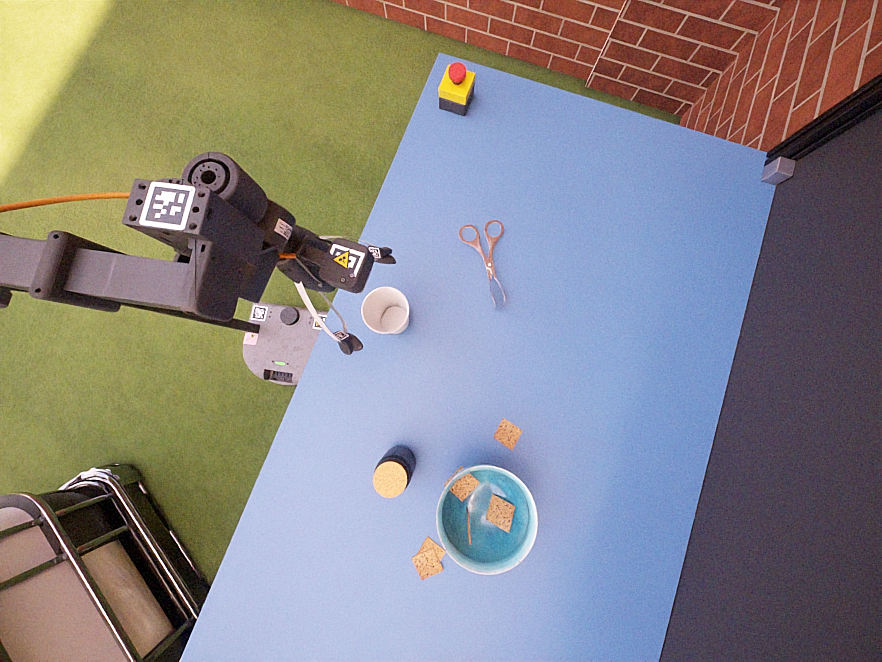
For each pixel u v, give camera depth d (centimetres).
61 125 155.0
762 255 67.9
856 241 51.1
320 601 60.4
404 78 155.9
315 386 66.1
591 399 64.9
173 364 137.7
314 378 66.3
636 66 137.9
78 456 132.8
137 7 164.1
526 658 58.6
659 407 64.5
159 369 137.5
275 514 62.7
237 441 132.8
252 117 154.1
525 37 146.1
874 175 52.0
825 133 61.8
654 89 143.9
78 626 90.4
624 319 67.1
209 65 158.6
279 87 156.2
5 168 152.2
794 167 67.9
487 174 72.3
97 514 112.8
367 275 35.7
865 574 37.5
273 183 149.0
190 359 137.9
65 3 165.1
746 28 113.9
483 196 71.5
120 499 118.7
